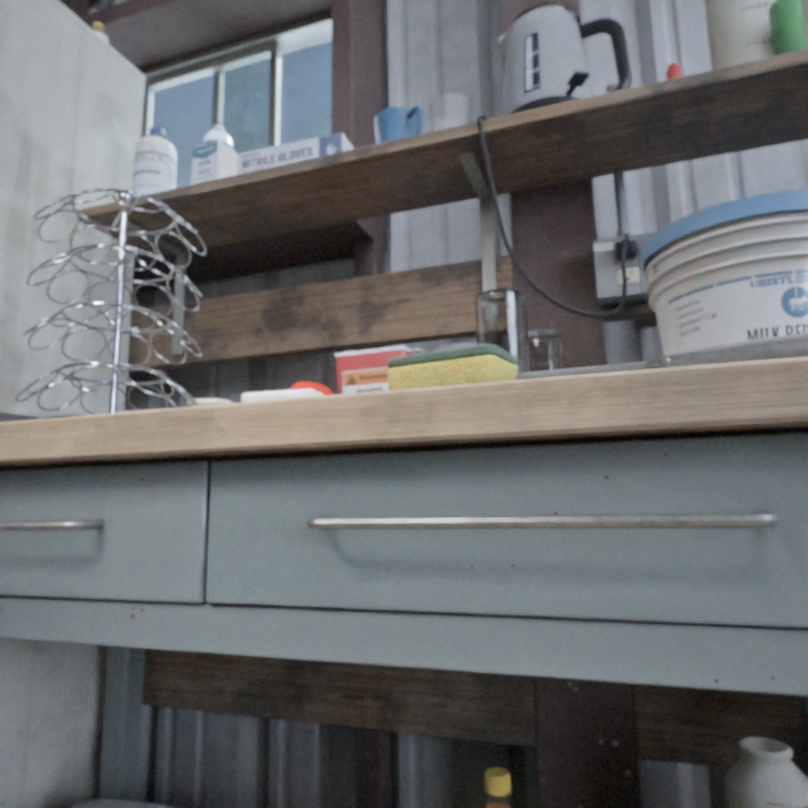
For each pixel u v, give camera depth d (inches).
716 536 16.07
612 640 16.67
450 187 43.81
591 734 37.66
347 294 48.07
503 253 54.04
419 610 18.34
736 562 15.83
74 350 47.99
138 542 22.02
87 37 51.54
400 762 48.85
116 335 28.62
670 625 16.32
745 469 16.09
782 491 15.74
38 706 42.92
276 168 41.96
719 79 33.18
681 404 15.57
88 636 22.33
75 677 45.93
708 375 15.47
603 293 39.49
